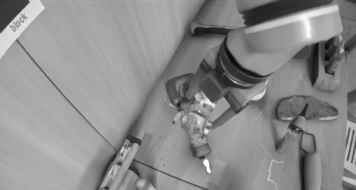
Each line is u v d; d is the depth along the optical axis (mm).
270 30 164
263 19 169
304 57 658
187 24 781
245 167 507
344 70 607
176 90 454
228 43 228
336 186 437
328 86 564
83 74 385
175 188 506
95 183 510
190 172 522
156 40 603
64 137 380
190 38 777
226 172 508
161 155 557
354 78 1527
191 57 726
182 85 455
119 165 468
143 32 531
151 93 669
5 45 236
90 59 391
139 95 601
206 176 510
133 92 567
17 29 245
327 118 525
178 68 708
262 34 172
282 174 481
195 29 756
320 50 602
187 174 520
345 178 927
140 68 566
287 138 443
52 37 302
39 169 338
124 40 470
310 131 525
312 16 144
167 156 553
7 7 222
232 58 241
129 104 565
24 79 277
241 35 206
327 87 569
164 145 571
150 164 548
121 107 533
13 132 278
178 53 745
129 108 570
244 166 508
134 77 551
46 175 356
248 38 194
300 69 635
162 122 609
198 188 498
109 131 512
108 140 518
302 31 150
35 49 281
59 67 331
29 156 314
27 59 273
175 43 729
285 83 616
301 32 150
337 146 488
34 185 333
